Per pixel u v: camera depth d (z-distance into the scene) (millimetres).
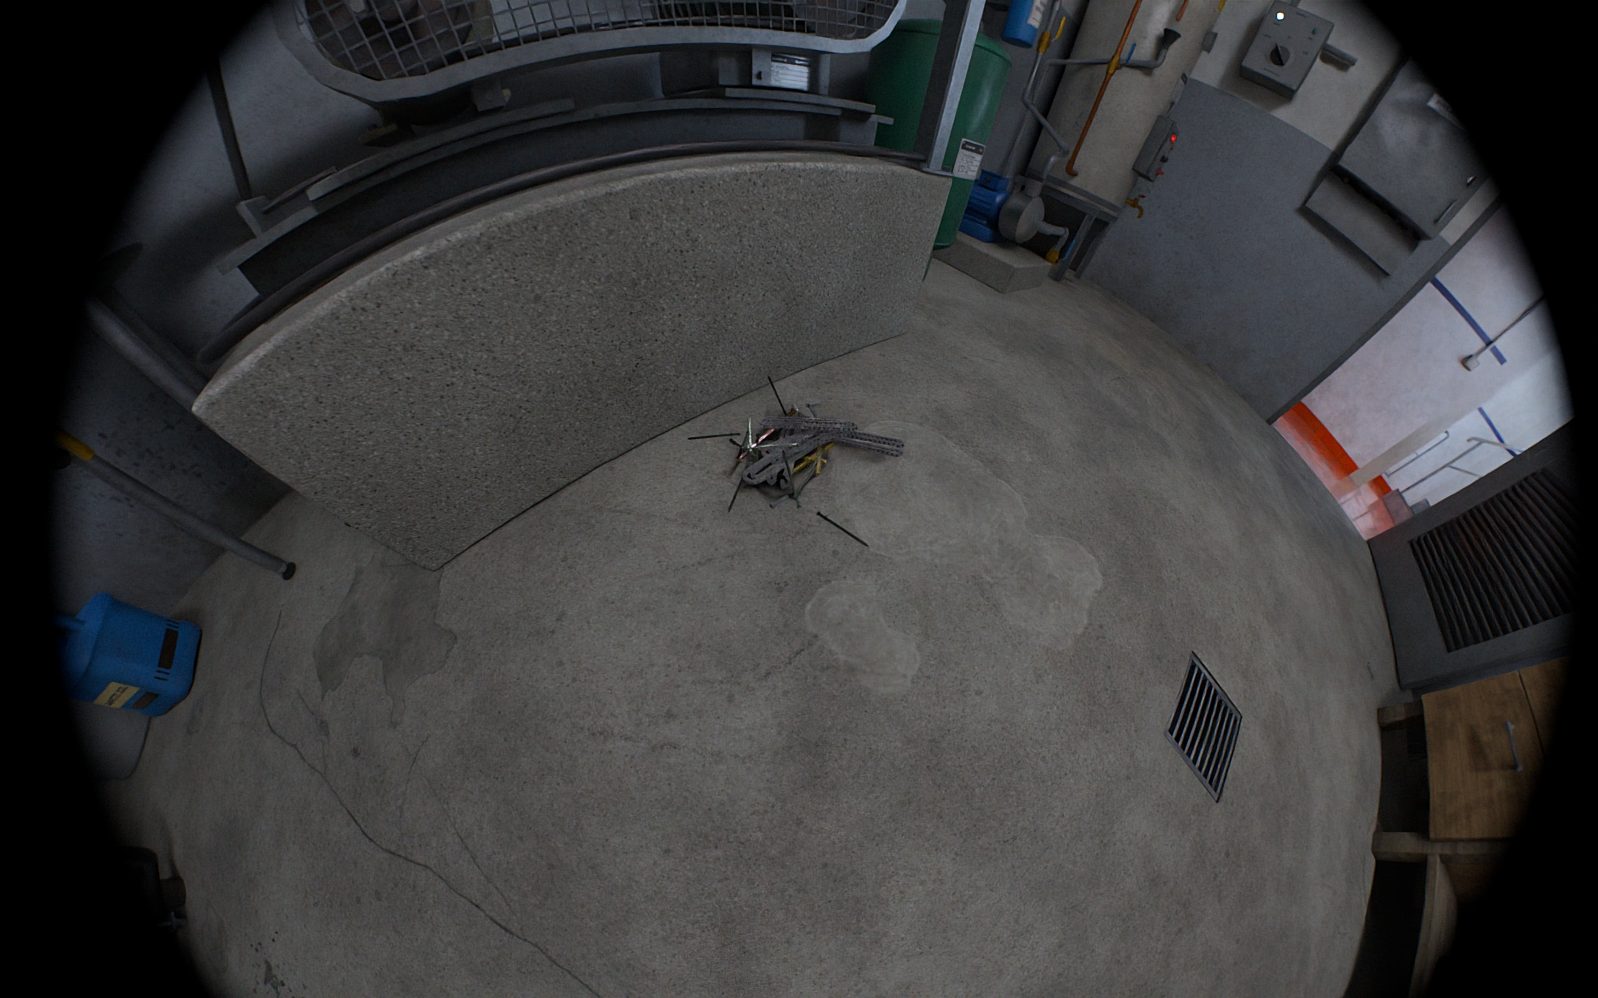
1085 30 499
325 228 134
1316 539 695
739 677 391
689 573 448
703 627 415
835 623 434
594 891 249
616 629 400
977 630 445
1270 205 607
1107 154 808
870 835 314
